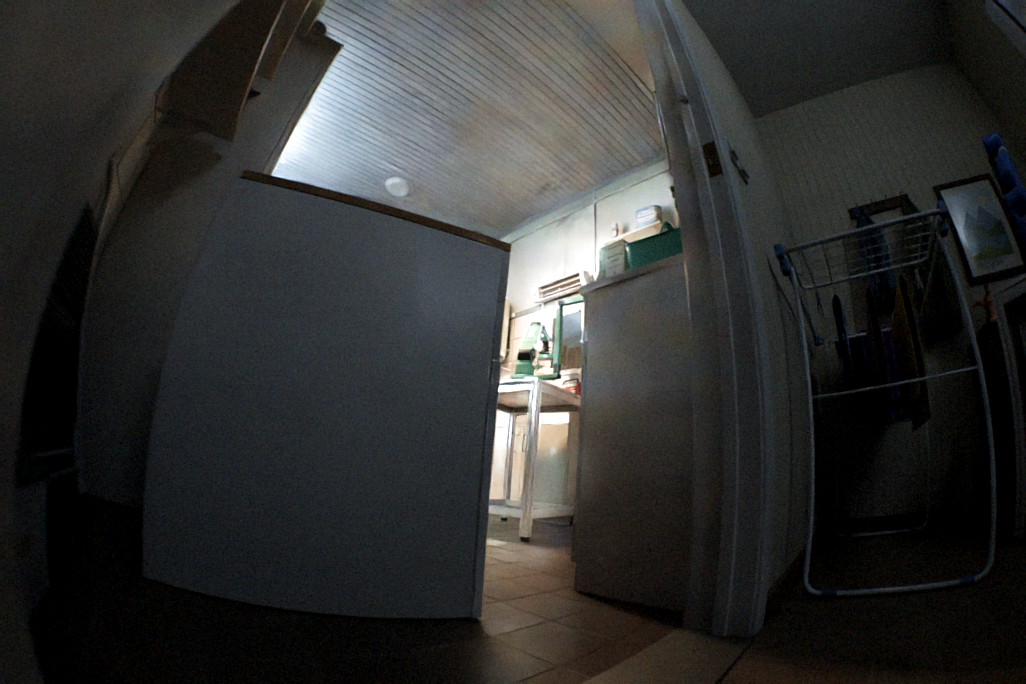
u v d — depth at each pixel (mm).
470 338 800
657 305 979
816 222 1946
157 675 195
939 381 1269
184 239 950
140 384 808
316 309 664
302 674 333
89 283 579
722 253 768
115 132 150
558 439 2525
